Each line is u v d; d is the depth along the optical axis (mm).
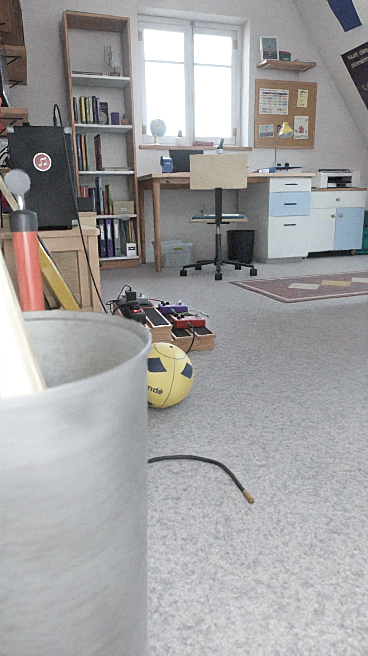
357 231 4245
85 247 1583
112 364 499
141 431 393
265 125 4212
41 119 3635
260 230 3931
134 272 3621
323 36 4026
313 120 4345
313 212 4050
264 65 3997
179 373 1154
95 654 386
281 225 3829
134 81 3779
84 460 331
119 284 3104
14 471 305
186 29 3963
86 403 320
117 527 374
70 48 3546
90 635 377
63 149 1493
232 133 4321
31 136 1460
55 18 3492
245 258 3925
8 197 1270
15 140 1452
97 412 330
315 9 3884
